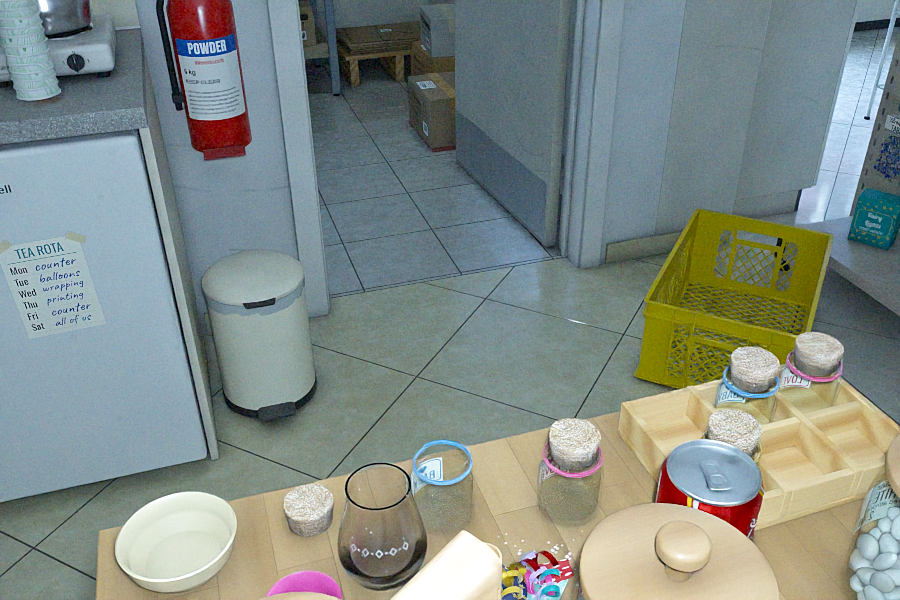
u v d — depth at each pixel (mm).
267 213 2362
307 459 2038
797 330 2484
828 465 700
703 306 2589
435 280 2749
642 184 2716
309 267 2476
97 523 1871
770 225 2521
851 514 679
